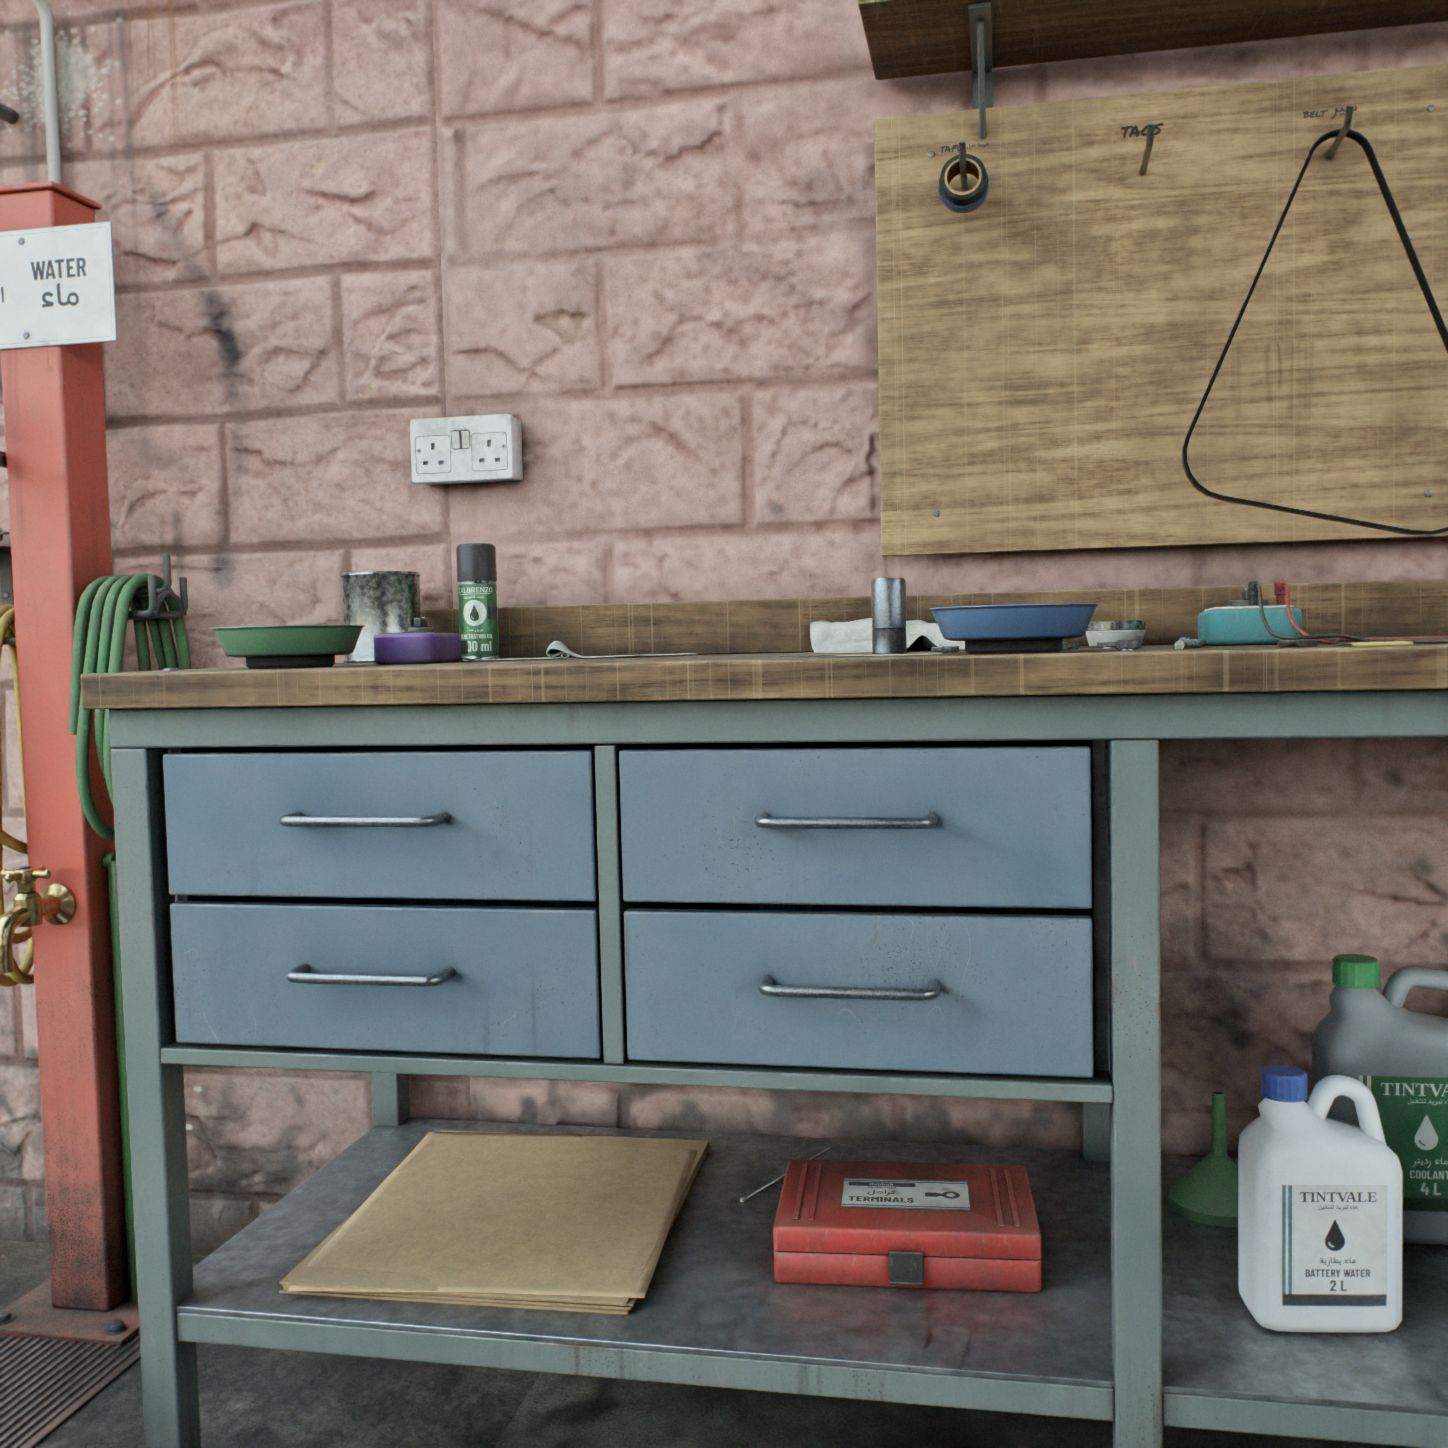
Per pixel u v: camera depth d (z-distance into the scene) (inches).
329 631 55.35
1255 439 65.41
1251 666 44.98
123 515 79.55
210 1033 54.31
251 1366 68.89
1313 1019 68.31
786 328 71.34
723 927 49.93
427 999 52.40
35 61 78.61
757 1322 53.14
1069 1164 68.19
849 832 48.80
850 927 49.01
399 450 76.13
